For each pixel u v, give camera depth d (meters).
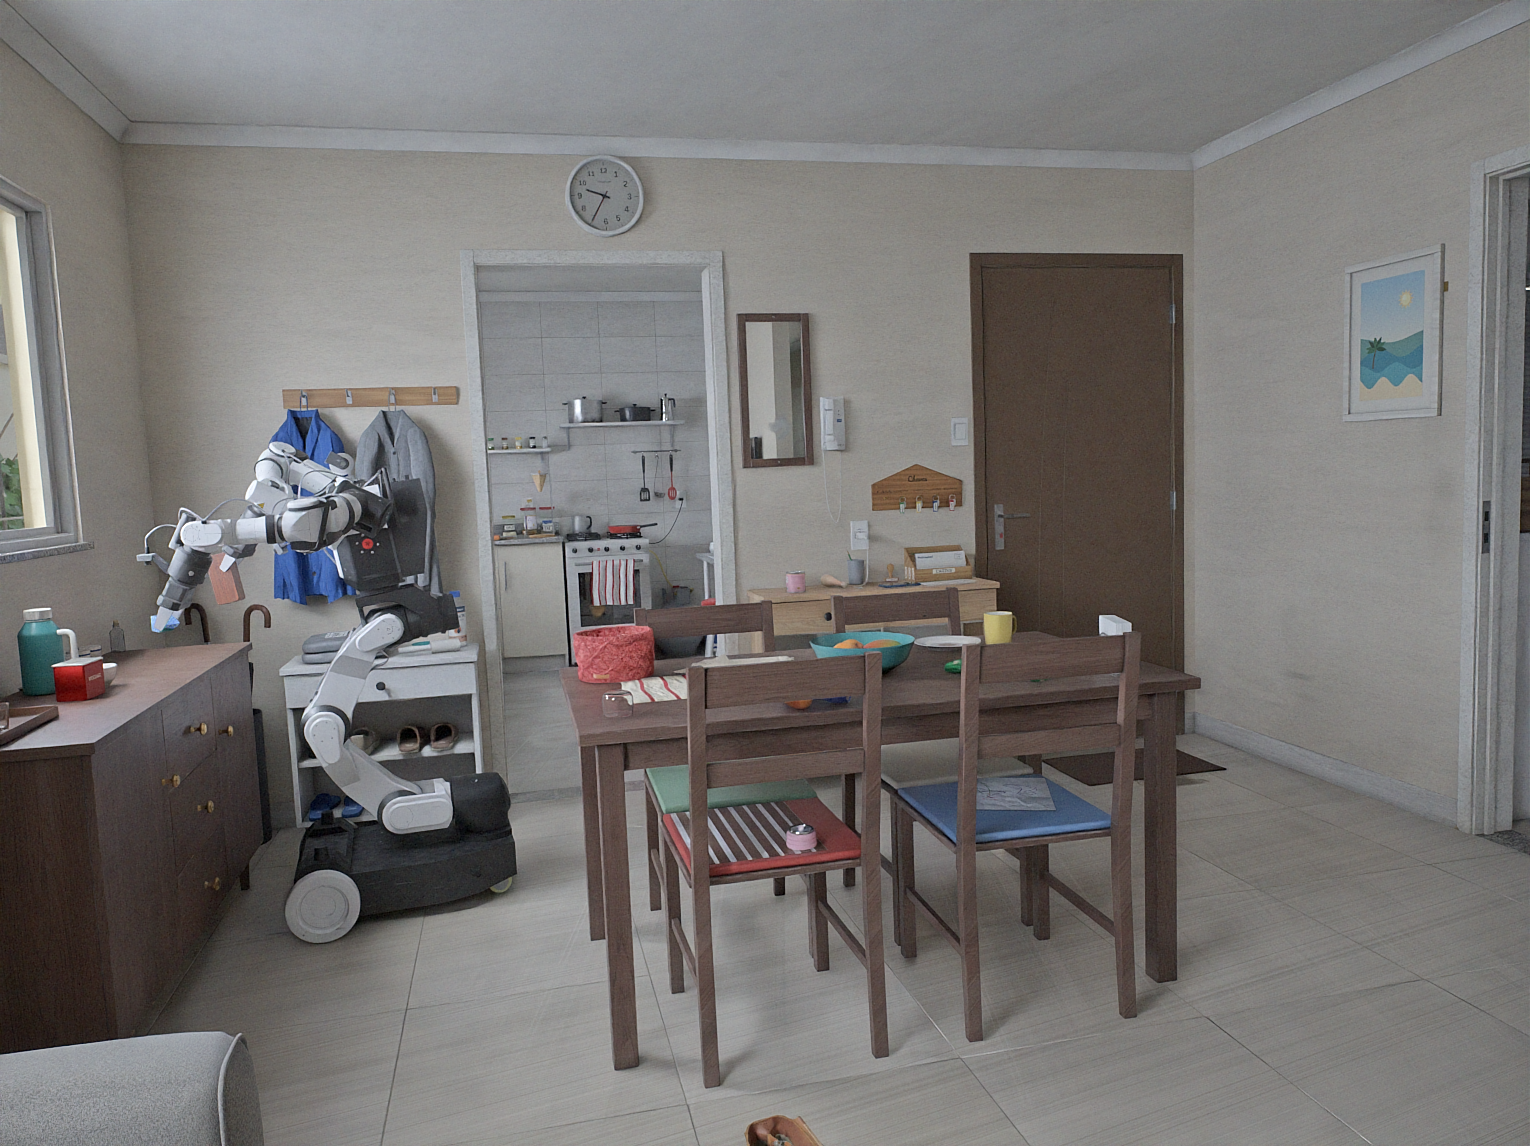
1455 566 3.605
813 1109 2.202
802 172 4.422
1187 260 4.845
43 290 3.208
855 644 2.808
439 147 4.093
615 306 7.774
